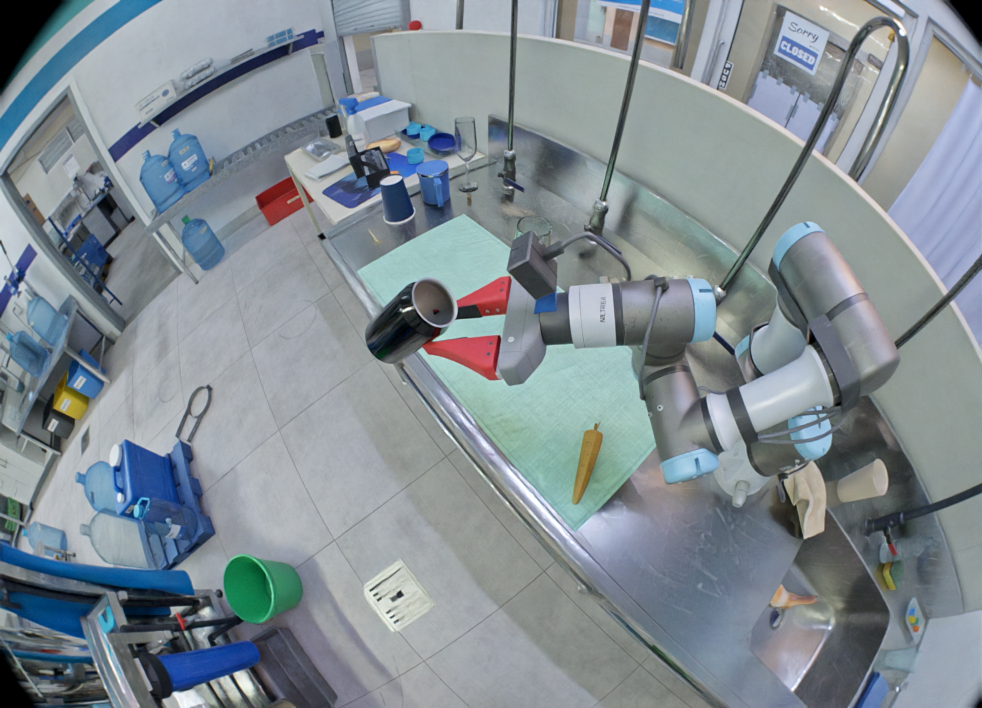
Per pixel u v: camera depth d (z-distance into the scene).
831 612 0.476
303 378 1.456
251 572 0.919
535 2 1.289
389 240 0.751
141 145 0.941
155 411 1.310
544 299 0.290
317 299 1.694
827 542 0.463
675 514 0.468
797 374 0.221
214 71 0.964
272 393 1.411
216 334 1.583
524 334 0.306
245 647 0.643
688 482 0.493
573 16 2.613
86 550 0.730
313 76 1.616
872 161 0.626
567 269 0.709
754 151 0.394
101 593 0.299
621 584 0.419
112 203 2.361
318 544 1.101
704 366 0.601
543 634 0.977
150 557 0.835
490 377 0.322
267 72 1.330
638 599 0.405
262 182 2.010
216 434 1.286
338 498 1.200
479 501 1.225
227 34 0.850
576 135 0.690
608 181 0.610
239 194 1.918
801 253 0.220
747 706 0.266
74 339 1.137
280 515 1.140
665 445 0.305
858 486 0.395
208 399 1.350
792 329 0.283
